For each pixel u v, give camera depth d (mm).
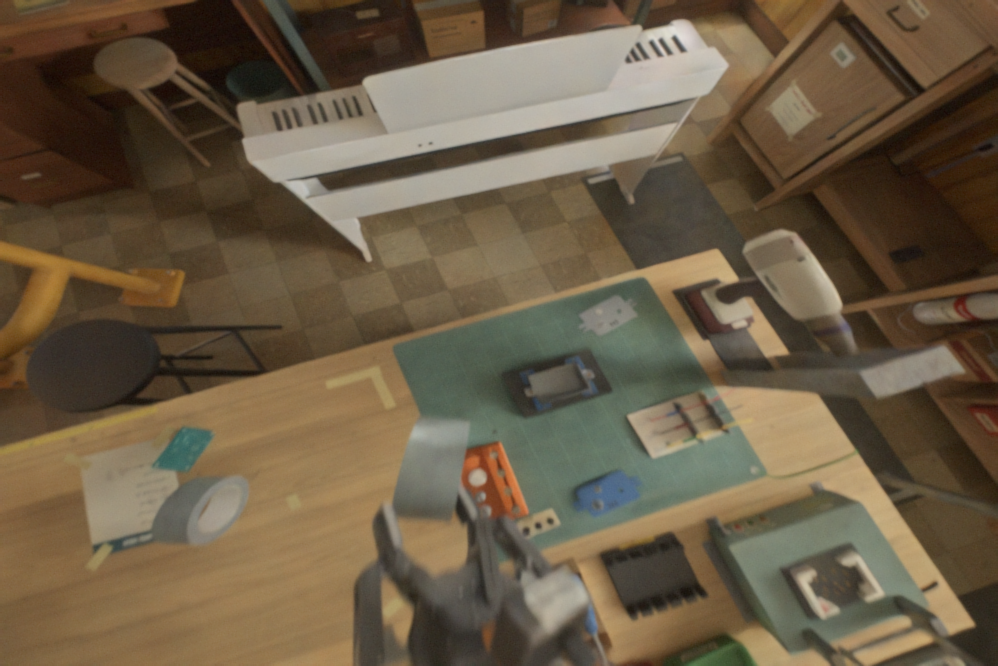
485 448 571
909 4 935
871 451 1441
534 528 561
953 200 1517
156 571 547
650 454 582
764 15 1837
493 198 1688
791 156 1441
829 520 520
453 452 279
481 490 571
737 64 1874
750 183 1716
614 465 584
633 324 637
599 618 531
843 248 1643
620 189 1699
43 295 1171
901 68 1078
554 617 157
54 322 1539
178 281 1557
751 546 512
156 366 887
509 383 603
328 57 1599
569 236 1647
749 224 1667
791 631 489
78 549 553
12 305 1555
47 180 1491
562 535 560
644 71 938
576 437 593
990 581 1343
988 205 1430
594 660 153
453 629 203
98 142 1604
